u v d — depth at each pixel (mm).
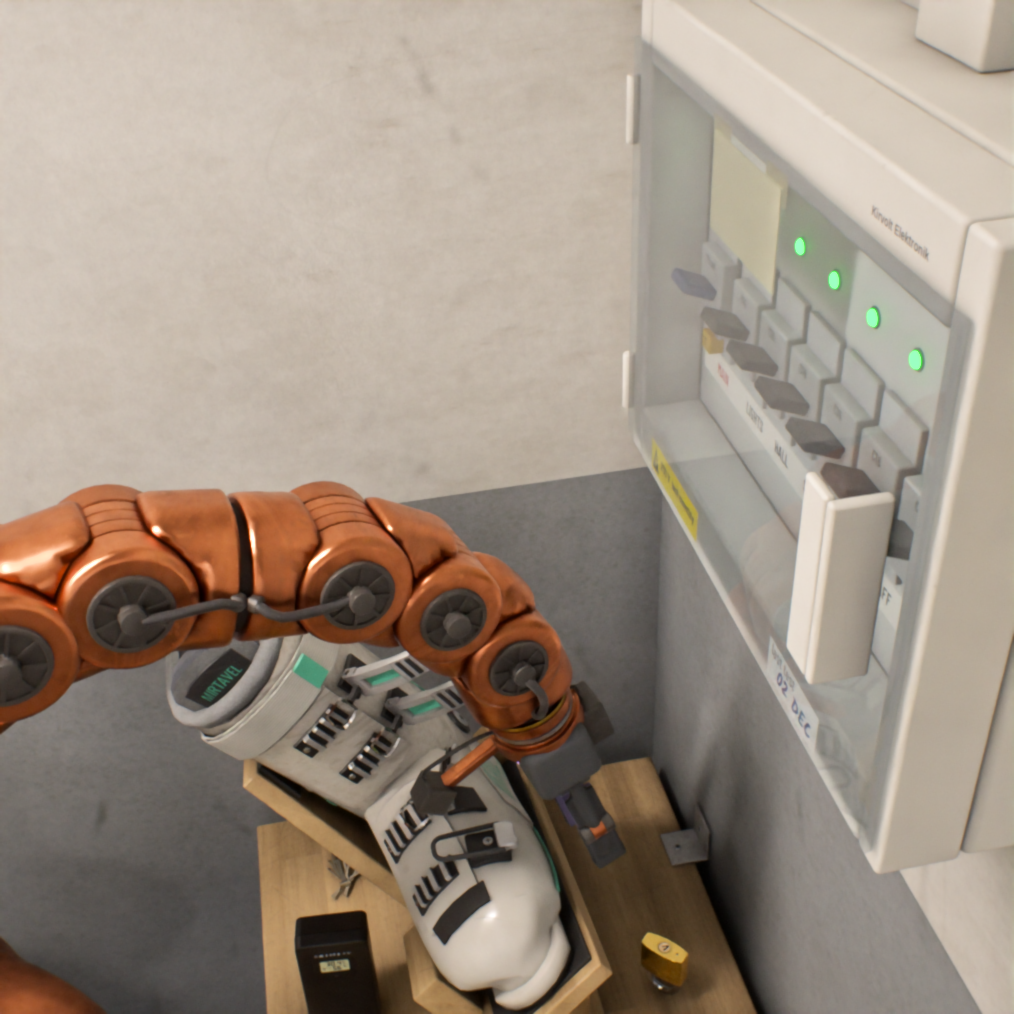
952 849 560
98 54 909
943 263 423
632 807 1314
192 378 1065
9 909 1376
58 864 1352
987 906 696
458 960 940
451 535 797
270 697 947
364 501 805
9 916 1382
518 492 1194
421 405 1122
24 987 1106
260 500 744
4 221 963
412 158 995
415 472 1160
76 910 1397
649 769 1356
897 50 564
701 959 1161
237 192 984
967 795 540
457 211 1027
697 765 1249
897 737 516
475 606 792
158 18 903
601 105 1000
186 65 925
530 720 881
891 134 475
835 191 496
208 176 973
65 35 898
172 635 709
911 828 546
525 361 1117
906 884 798
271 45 928
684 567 1189
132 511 722
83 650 691
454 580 778
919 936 790
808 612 507
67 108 926
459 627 781
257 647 948
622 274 1087
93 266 995
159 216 983
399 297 1060
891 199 452
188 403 1078
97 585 677
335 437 1123
